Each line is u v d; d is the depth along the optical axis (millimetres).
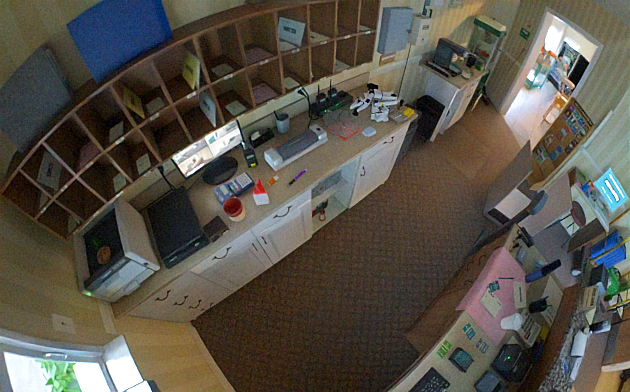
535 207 1015
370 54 1094
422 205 2049
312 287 1714
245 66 732
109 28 373
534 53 1764
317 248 1881
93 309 654
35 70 254
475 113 2839
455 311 1027
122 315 791
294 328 1550
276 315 1605
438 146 2449
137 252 767
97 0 330
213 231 958
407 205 2057
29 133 339
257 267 1536
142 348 811
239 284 1556
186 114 917
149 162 771
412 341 1374
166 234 954
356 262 1805
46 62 273
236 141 1108
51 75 313
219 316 1594
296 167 1184
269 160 1151
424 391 687
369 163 1527
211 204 1086
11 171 306
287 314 1608
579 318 461
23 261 360
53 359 294
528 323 746
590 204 1124
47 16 217
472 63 1841
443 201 2062
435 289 1634
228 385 1268
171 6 542
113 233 814
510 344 685
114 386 477
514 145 2497
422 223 1953
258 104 911
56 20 257
